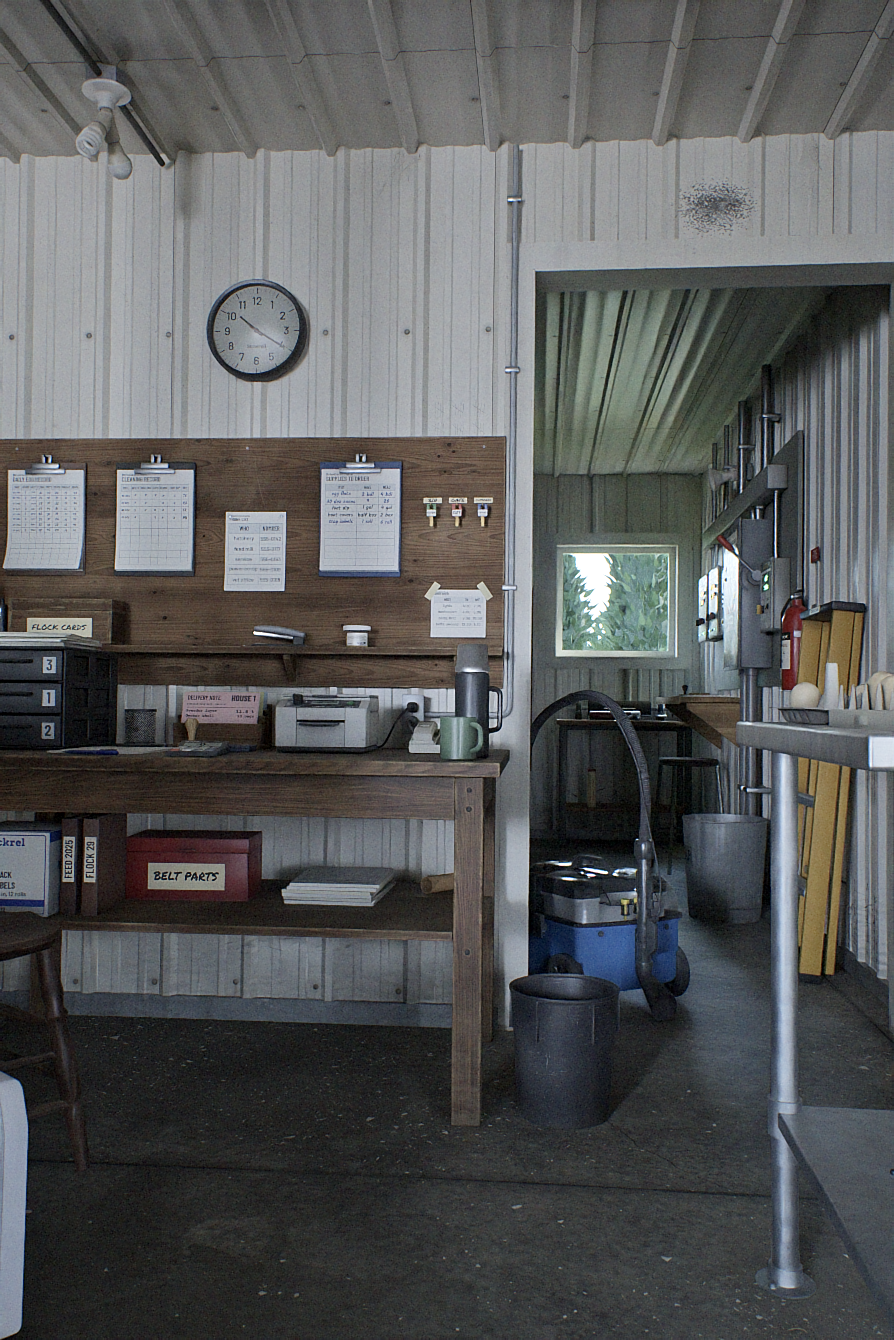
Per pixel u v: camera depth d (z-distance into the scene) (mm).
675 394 5615
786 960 1757
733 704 5609
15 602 3115
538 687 7565
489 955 2977
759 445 5597
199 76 2863
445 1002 3129
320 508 3149
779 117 3023
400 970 3142
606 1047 2406
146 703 3222
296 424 3211
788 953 1757
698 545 7479
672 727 6975
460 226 3187
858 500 3774
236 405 3227
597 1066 2389
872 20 2606
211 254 3245
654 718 7493
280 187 3235
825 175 3104
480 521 3121
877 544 3554
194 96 2953
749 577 5036
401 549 3138
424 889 2900
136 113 3047
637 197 3146
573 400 5741
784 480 4762
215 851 2749
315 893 2709
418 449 3142
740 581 5038
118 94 2815
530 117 3035
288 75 2851
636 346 4869
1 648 2731
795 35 2663
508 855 3101
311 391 3207
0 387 3286
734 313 4457
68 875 2548
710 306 4382
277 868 3176
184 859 2751
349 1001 3135
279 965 3169
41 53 2775
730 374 5269
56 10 2539
